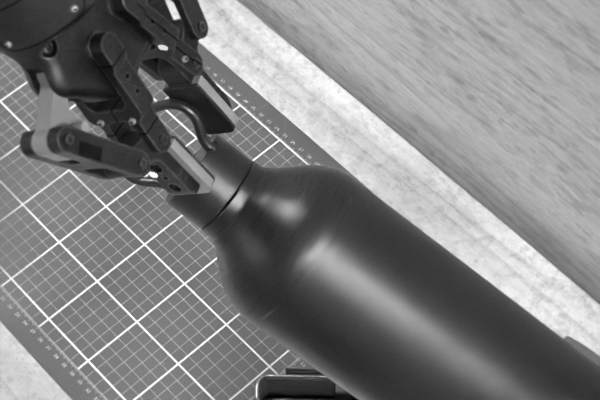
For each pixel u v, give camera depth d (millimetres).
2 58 1215
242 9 1244
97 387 1044
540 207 1103
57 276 1096
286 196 678
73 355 1059
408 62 1124
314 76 1202
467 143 1131
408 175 1147
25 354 1062
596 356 1044
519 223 1147
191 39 664
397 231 689
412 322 676
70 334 1068
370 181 1144
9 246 1111
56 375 1050
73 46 592
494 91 1049
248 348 1061
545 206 1096
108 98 614
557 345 714
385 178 1145
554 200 1079
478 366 684
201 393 1041
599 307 1078
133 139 633
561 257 1127
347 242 670
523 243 1111
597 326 1070
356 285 670
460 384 684
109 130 635
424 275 684
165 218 1124
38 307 1081
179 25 662
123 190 1139
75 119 600
